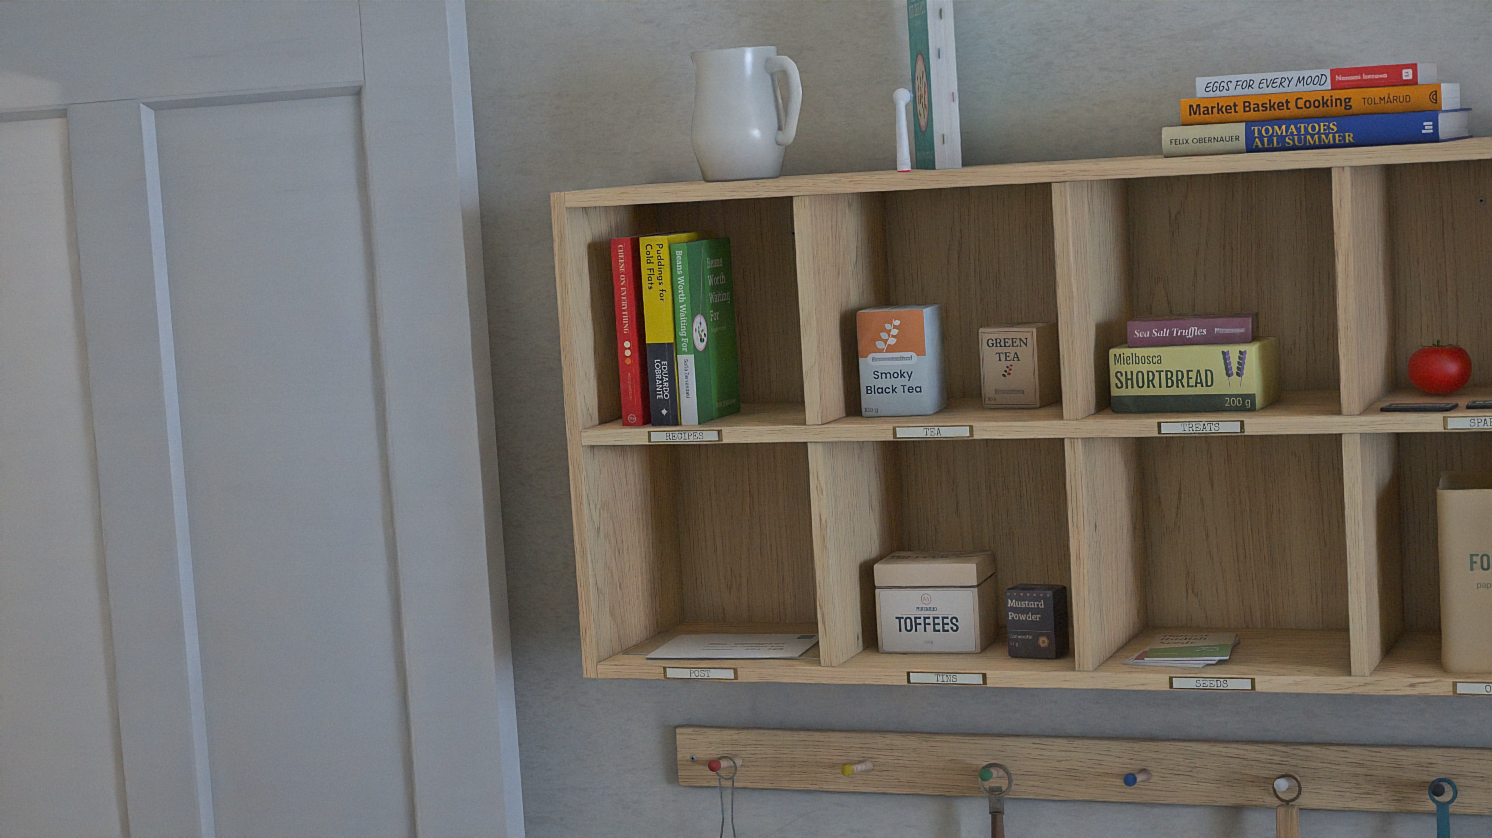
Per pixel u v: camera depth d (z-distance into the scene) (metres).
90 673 3.034
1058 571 2.716
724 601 2.862
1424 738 2.601
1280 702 2.651
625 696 2.929
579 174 2.875
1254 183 2.593
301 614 2.908
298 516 2.894
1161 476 2.663
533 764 2.983
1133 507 2.641
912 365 2.575
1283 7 2.569
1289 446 2.611
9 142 2.993
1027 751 2.741
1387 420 2.350
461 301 2.778
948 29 2.552
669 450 2.854
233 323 2.898
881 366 2.585
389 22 2.772
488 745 2.829
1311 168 2.570
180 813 3.000
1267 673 2.427
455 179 2.763
